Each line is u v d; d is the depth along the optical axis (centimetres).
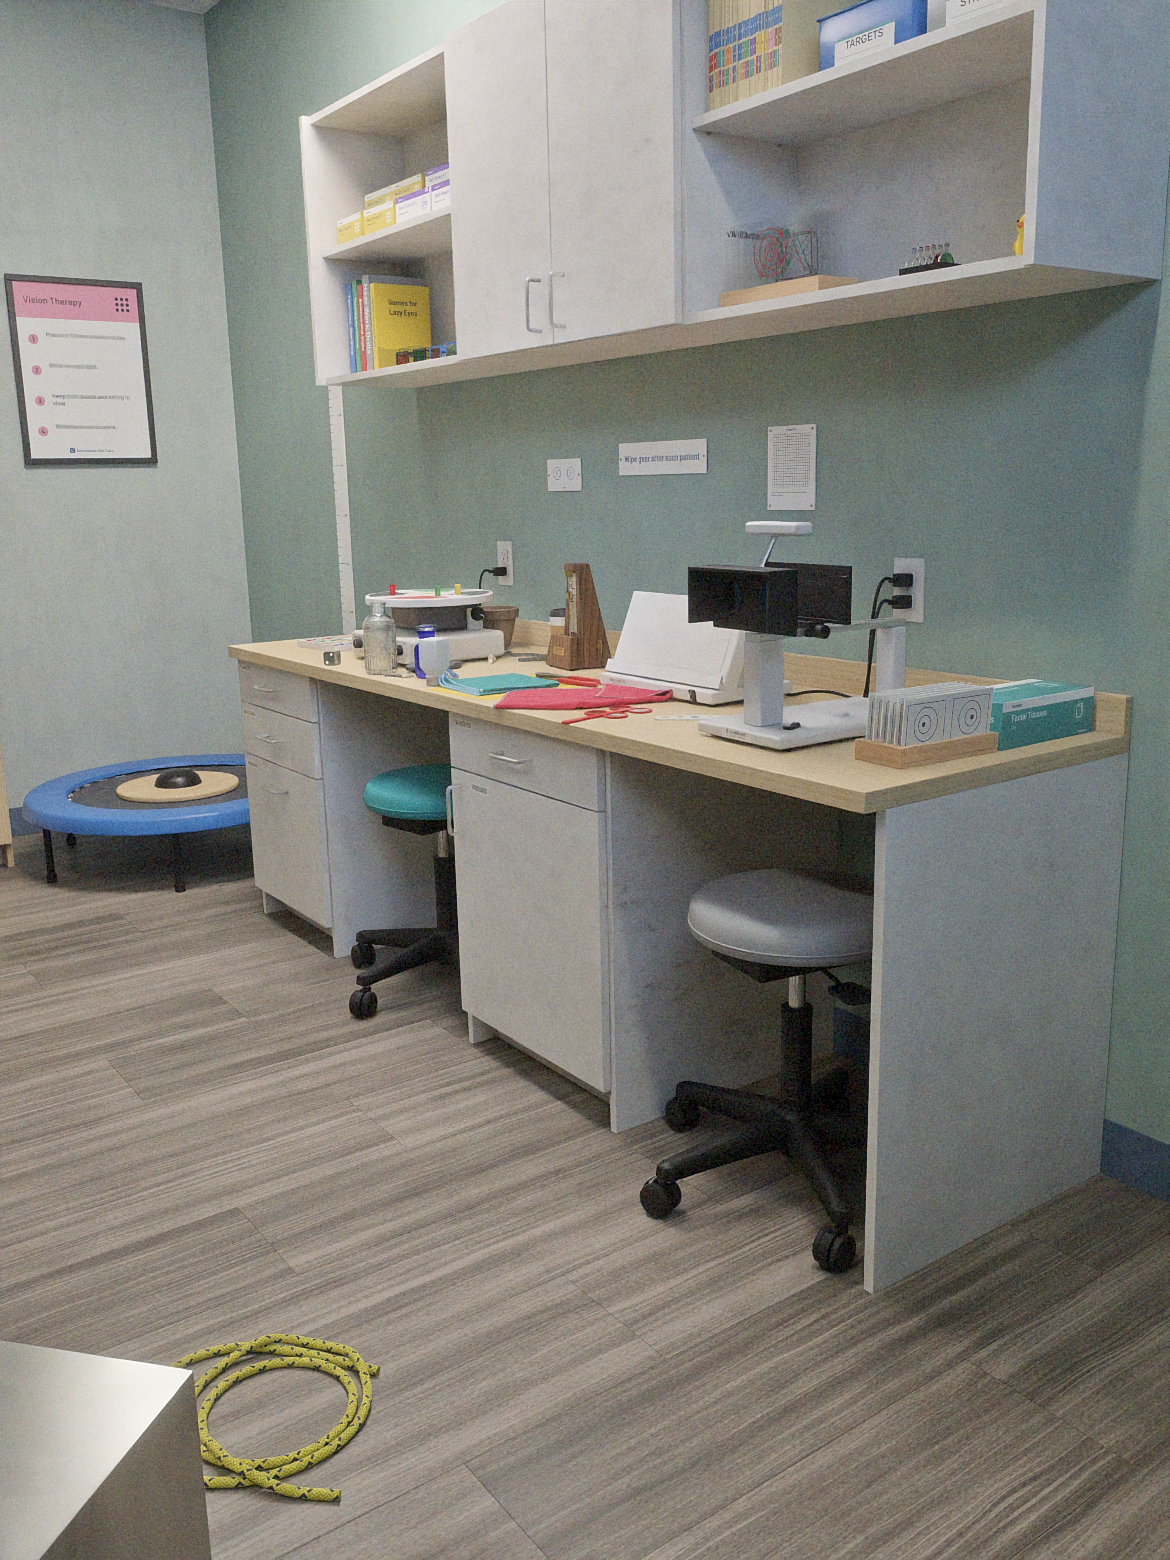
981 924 190.4
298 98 400.6
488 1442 162.0
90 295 440.2
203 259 461.1
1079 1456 157.5
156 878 401.5
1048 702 199.2
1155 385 193.8
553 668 291.8
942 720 187.4
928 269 198.6
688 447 278.6
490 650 307.3
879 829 175.4
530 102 257.0
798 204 242.9
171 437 464.5
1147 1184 214.0
